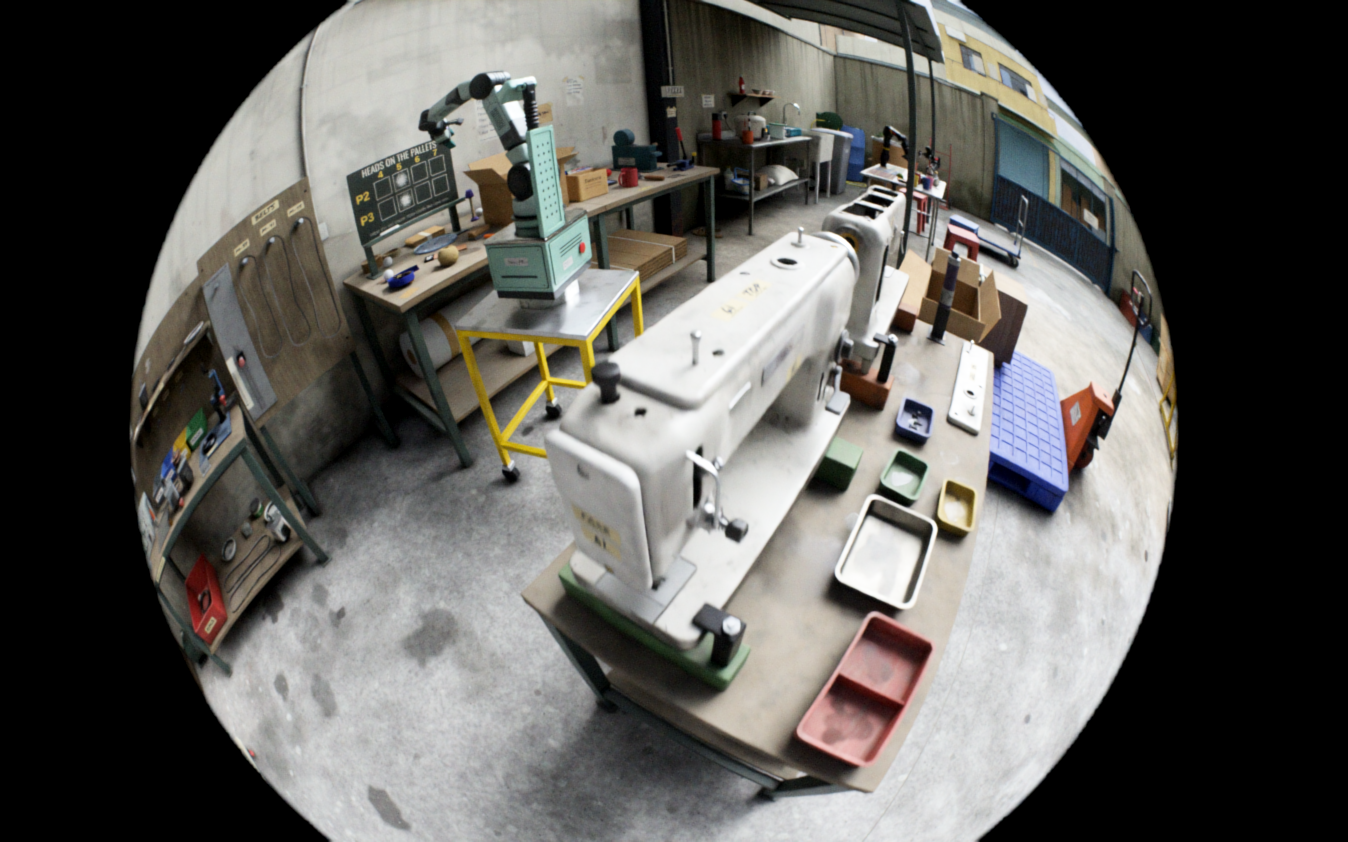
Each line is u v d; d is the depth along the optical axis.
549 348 2.048
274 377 1.243
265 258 1.016
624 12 1.970
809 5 2.433
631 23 2.078
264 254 1.004
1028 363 1.928
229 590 1.053
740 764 0.807
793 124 4.526
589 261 1.358
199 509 1.119
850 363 0.902
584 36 1.905
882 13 1.722
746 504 0.561
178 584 0.877
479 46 1.468
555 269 1.163
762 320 0.399
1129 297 2.883
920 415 0.860
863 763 0.373
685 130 3.089
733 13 2.698
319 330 1.369
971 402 0.864
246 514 1.431
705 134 3.283
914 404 0.863
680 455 0.320
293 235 1.089
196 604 0.882
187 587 0.865
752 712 0.487
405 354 1.939
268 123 0.773
